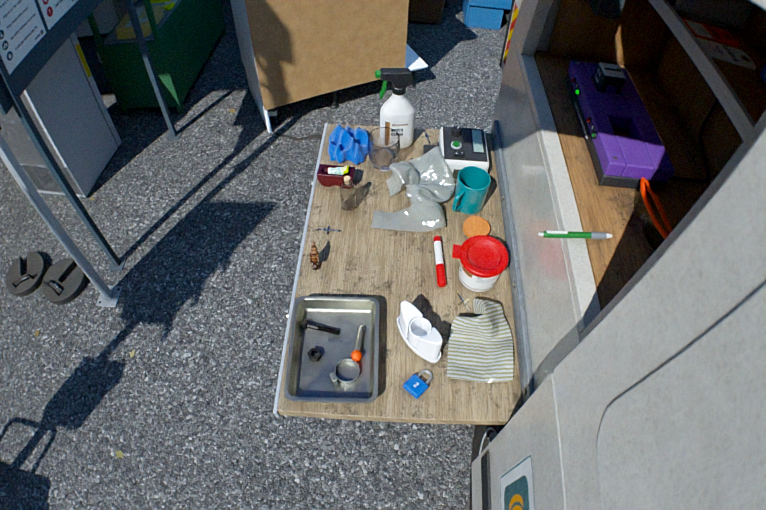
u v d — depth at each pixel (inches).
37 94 70.98
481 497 41.36
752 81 24.27
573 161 34.96
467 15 132.66
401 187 49.20
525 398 35.92
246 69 106.96
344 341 39.03
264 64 90.64
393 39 99.98
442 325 40.35
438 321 40.56
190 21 105.07
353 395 36.43
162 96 94.44
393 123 49.33
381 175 50.08
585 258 29.77
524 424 30.44
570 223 31.39
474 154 48.89
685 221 18.26
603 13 36.47
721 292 13.26
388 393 36.76
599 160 33.57
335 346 38.73
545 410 26.55
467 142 49.92
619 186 33.35
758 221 11.78
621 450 17.57
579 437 21.67
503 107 50.64
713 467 12.10
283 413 36.07
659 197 33.34
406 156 51.89
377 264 43.64
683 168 35.46
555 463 23.99
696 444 13.15
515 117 45.22
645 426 16.23
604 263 29.61
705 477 12.35
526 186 40.76
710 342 13.33
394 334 39.71
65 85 78.28
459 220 46.99
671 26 27.87
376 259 43.95
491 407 36.36
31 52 52.83
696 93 36.35
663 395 15.44
